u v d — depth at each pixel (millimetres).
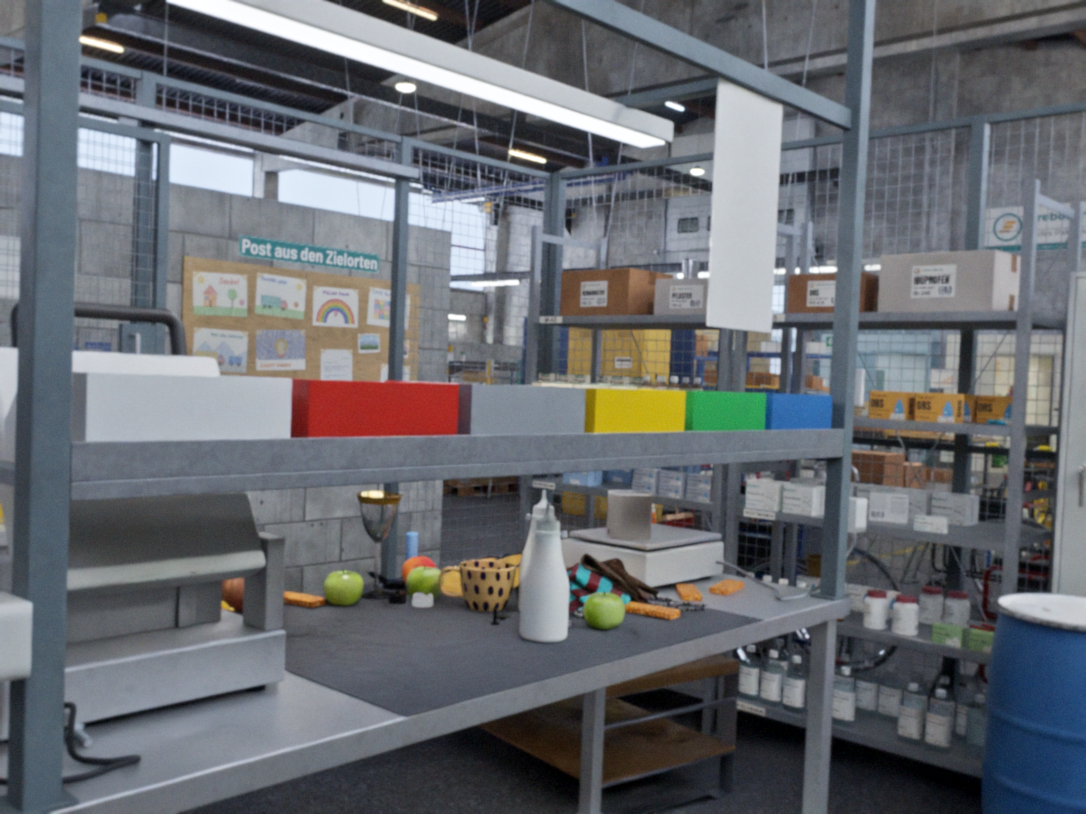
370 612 1970
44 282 1025
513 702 1538
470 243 34482
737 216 1974
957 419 3431
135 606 1423
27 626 1015
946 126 3918
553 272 5242
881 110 26047
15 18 17886
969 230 3850
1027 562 3731
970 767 3348
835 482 2273
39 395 1027
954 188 24817
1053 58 23334
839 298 2268
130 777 1149
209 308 5239
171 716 1352
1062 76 23206
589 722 2743
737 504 3954
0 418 1291
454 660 1664
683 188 29215
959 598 3644
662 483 4200
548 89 1999
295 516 5695
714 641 1921
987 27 15312
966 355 3856
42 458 1032
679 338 10324
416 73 1829
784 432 2075
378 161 4396
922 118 25344
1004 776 2858
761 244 2041
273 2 1558
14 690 1048
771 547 4341
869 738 3579
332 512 5872
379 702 1438
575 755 3281
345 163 4296
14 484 1049
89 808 1081
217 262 5259
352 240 5872
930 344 18921
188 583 1407
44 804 1052
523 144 30669
